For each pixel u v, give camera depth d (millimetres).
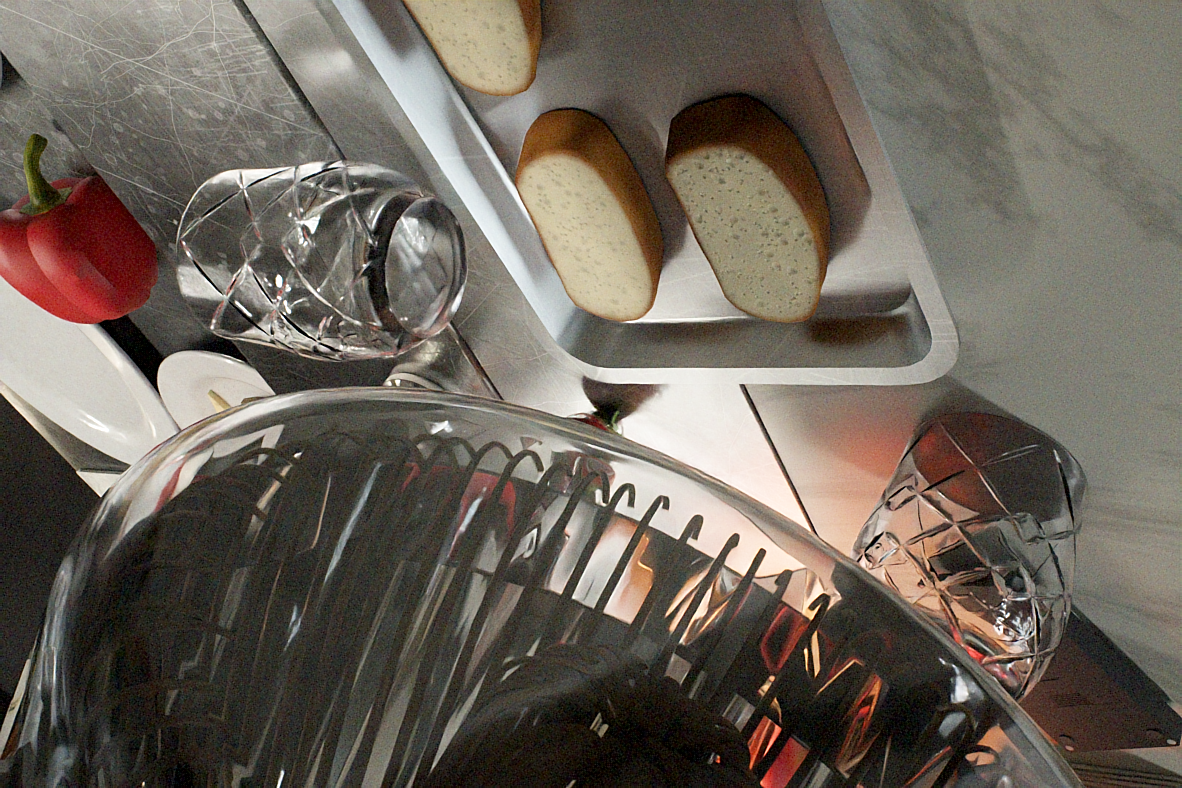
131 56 597
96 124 650
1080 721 633
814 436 590
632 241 515
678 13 443
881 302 503
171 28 570
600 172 494
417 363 688
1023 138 426
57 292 752
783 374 530
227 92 587
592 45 470
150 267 774
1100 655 595
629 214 505
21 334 962
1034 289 472
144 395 932
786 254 483
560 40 474
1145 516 536
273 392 848
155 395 923
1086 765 699
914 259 454
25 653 2196
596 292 547
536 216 528
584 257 534
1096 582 581
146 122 631
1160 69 388
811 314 501
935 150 445
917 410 547
